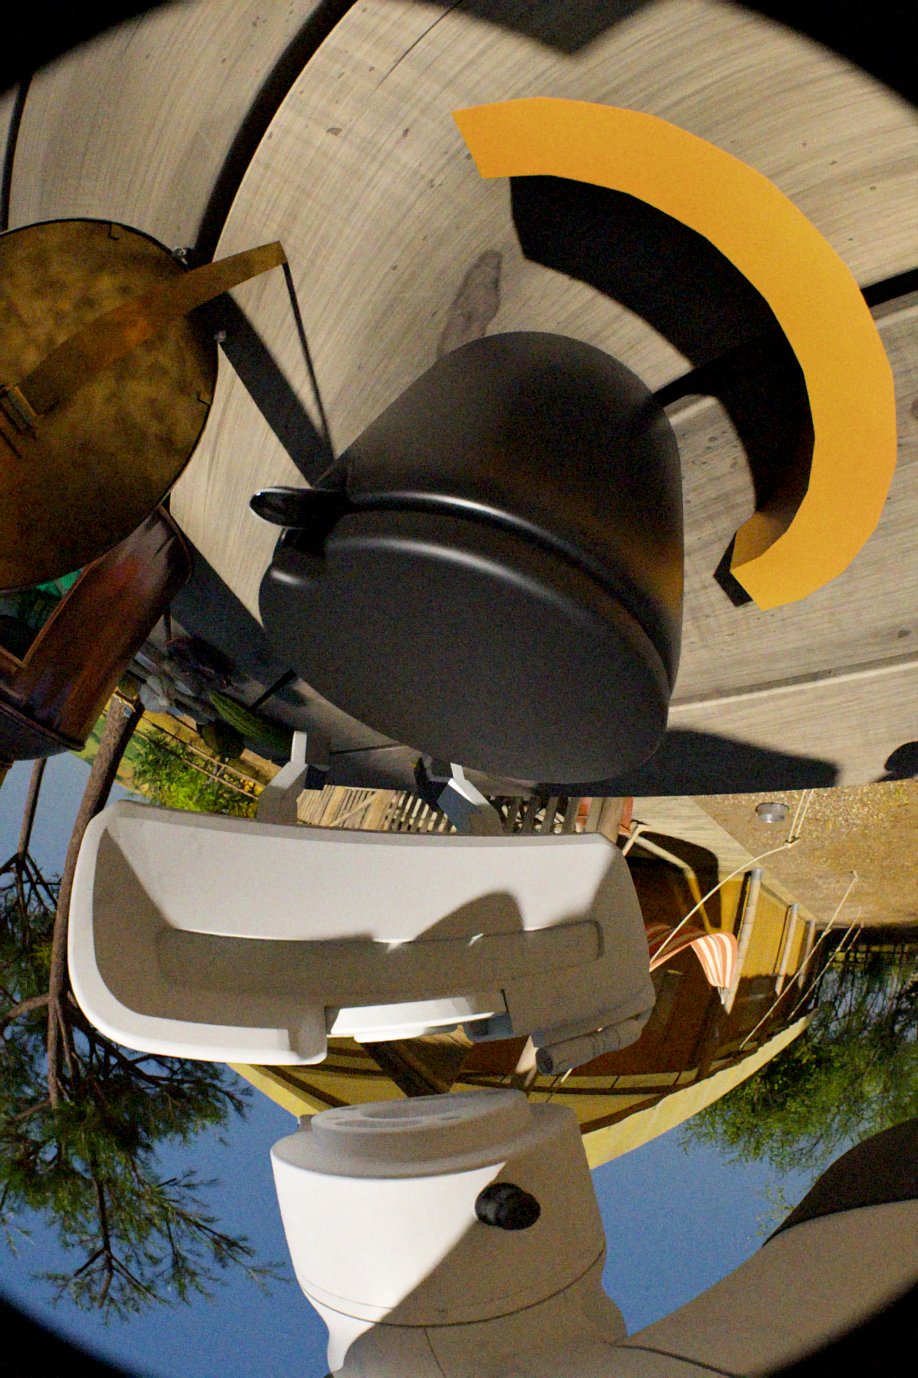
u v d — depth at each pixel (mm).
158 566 220
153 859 97
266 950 97
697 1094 1737
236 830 115
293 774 147
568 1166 57
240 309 92
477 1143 64
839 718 163
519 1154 56
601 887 150
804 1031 7497
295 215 61
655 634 56
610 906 144
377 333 96
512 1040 4348
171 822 107
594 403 62
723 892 3571
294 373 115
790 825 2103
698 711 212
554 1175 54
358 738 510
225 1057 65
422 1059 1901
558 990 113
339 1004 91
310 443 143
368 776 718
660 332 72
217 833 112
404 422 59
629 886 154
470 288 78
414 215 60
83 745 213
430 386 67
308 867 117
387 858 129
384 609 59
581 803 2268
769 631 143
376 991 100
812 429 56
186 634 404
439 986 107
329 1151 63
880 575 94
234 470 167
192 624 369
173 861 100
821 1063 6448
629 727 64
